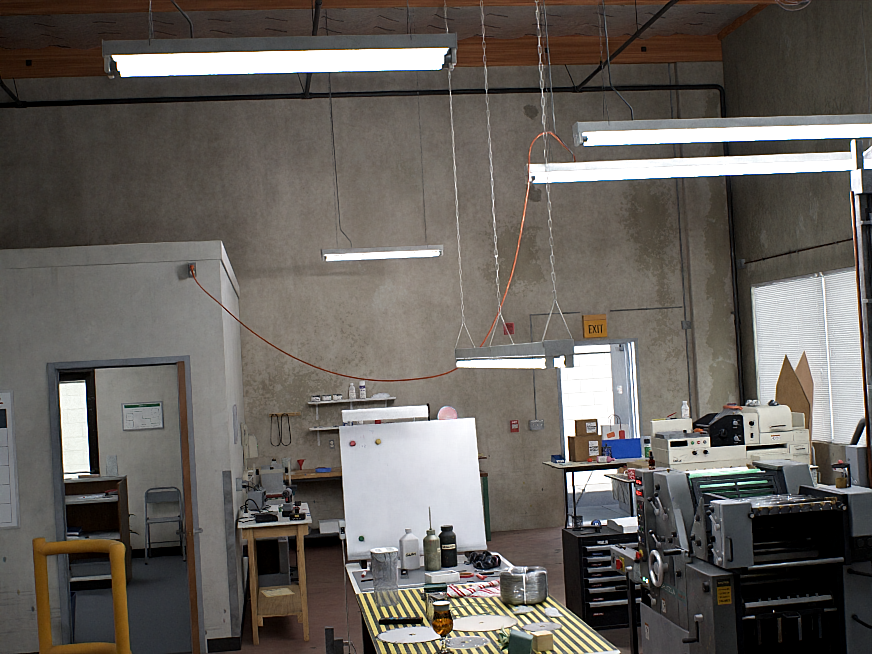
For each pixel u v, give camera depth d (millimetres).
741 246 14155
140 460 13363
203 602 8604
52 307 8530
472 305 13949
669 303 14281
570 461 12698
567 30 13860
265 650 8582
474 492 6547
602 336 14090
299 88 13759
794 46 12441
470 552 6448
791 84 12568
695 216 14261
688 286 14322
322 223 13741
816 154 7480
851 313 11588
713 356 14230
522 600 5174
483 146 14035
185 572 12172
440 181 13949
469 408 13901
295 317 13660
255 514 8867
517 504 13939
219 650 8604
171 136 13537
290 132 13727
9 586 8419
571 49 14147
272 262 13646
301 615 8816
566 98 14195
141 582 11705
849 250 11507
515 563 11655
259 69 4150
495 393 13950
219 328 8689
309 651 8483
